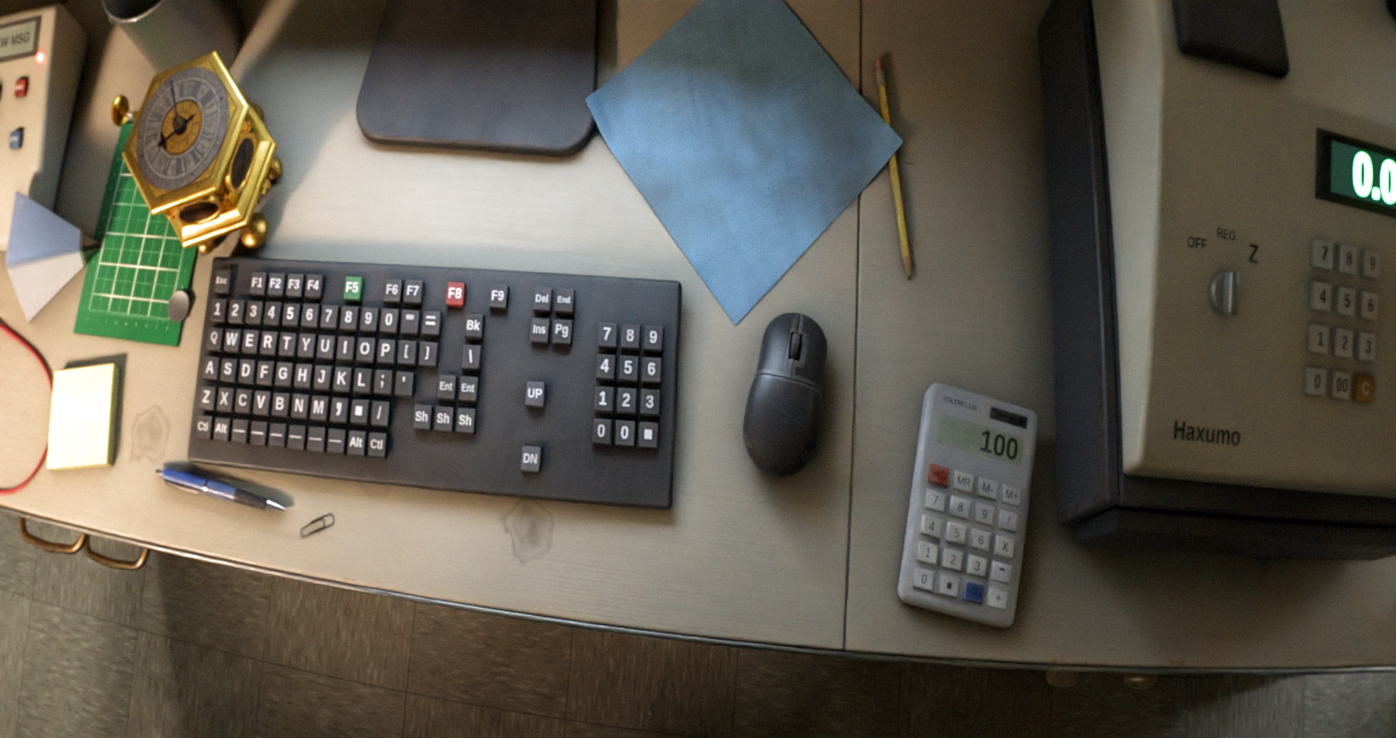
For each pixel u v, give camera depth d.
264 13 0.790
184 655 1.489
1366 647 0.660
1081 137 0.673
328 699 1.481
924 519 0.669
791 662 1.511
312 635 1.506
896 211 0.742
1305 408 0.564
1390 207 0.556
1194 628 0.667
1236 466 0.566
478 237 0.737
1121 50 0.622
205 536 0.675
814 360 0.681
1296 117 0.557
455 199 0.744
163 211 0.638
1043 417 0.707
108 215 0.738
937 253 0.738
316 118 0.763
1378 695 1.484
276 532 0.677
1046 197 0.752
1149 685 0.796
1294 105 0.557
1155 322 0.564
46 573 1.514
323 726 1.470
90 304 0.718
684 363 0.714
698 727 1.484
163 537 0.674
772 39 0.781
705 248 0.735
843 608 0.671
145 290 0.721
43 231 0.683
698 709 1.491
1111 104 0.640
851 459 0.698
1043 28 0.768
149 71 0.777
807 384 0.672
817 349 0.686
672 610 0.670
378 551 0.676
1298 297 0.561
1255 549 0.636
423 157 0.753
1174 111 0.559
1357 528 0.597
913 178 0.753
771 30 0.784
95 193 0.746
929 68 0.779
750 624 0.668
